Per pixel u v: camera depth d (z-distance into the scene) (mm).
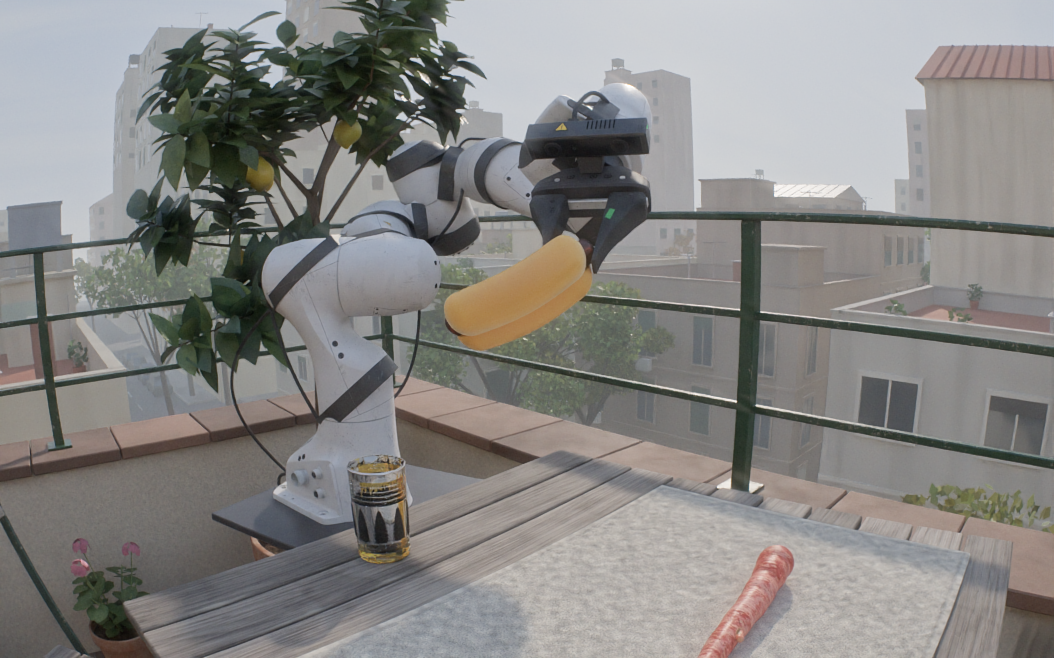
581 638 458
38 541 1253
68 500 1313
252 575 545
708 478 1250
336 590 531
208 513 1586
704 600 500
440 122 1492
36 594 1240
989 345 809
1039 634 669
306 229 1273
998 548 510
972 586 456
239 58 966
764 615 467
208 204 1136
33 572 724
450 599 517
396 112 1601
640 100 789
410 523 674
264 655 426
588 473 813
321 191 1429
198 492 1564
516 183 1009
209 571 1592
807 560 547
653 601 505
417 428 1783
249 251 1149
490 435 1560
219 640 437
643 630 464
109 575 1390
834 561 538
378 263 860
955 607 432
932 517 970
